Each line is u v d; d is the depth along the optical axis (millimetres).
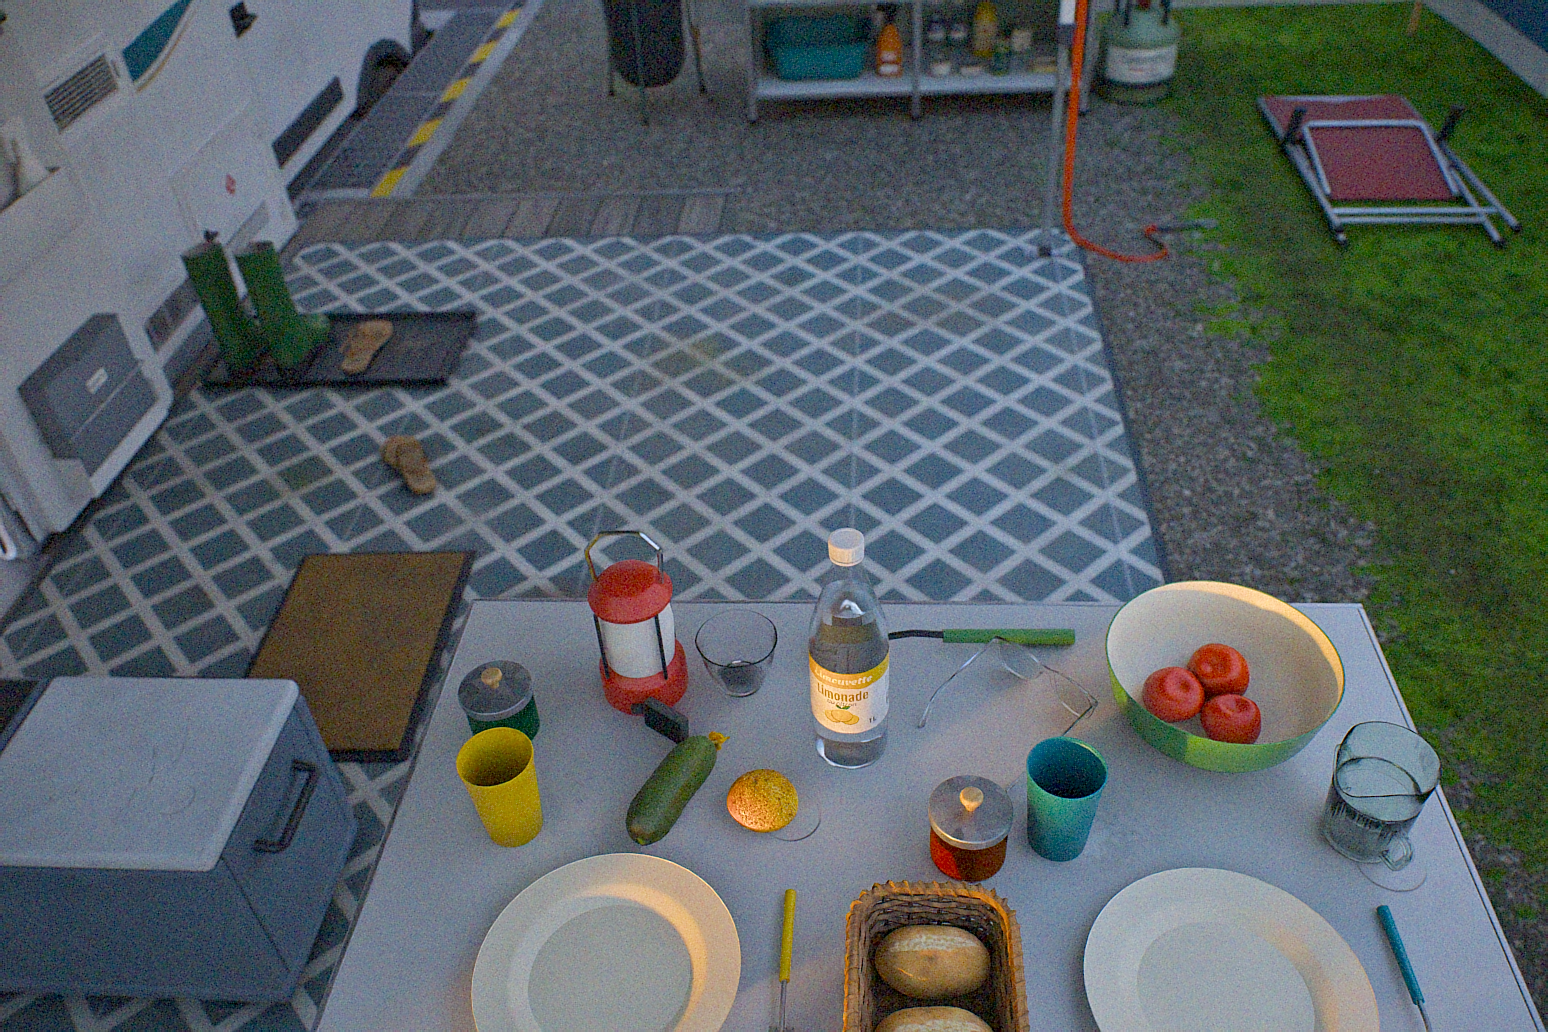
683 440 3039
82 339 2850
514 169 4398
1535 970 1851
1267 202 3865
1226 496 2758
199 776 1776
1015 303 3462
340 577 2685
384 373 3356
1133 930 1140
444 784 1339
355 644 2519
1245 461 2852
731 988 1113
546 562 2710
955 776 1308
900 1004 1106
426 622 2558
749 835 1265
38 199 2664
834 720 1272
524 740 1243
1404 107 4289
